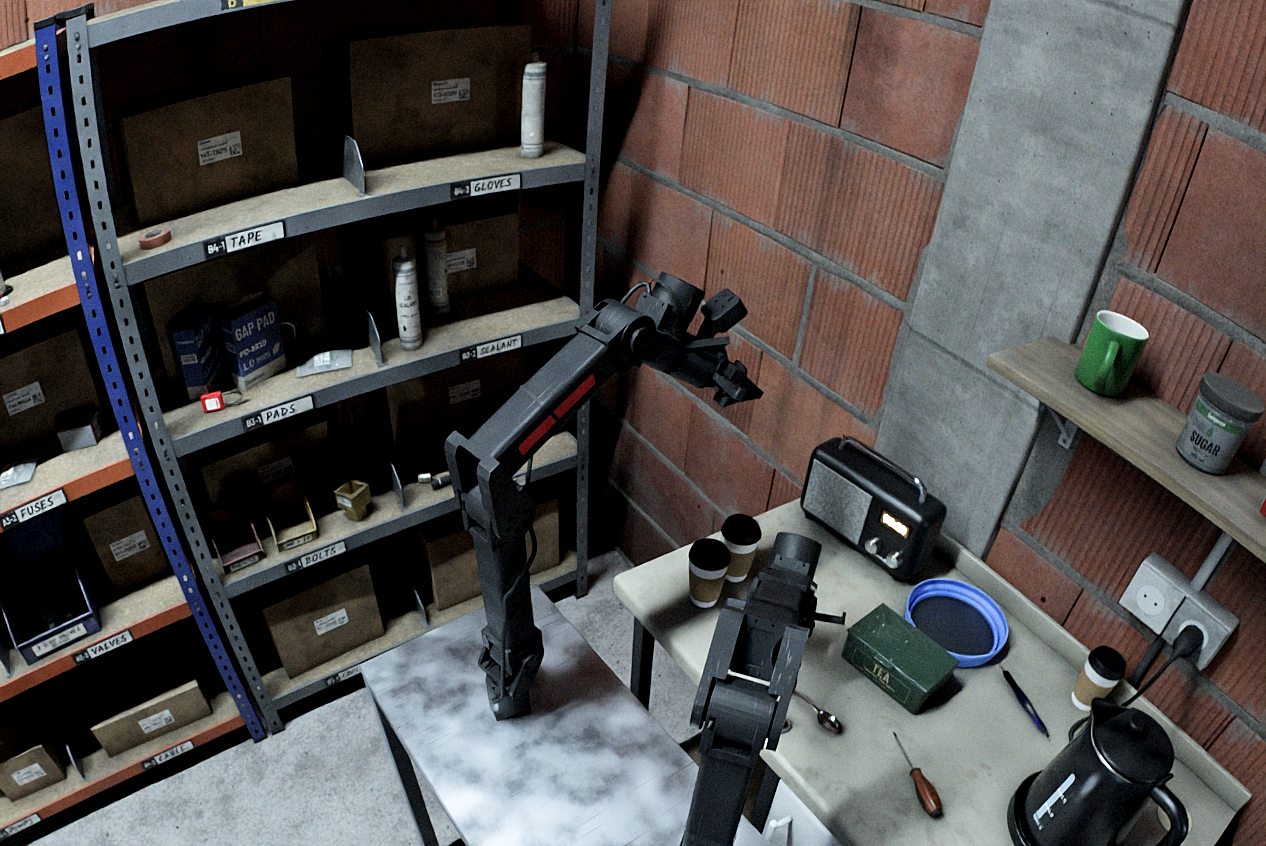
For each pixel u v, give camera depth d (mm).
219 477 1690
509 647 1049
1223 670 1115
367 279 1878
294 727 2007
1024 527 1343
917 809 1074
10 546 1469
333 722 2041
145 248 1123
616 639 2398
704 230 1707
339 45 1339
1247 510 867
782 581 933
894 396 1441
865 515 1368
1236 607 1064
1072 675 1295
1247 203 829
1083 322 1100
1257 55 722
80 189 1210
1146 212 950
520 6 1590
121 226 1213
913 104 1167
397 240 1659
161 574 1611
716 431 1966
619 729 1156
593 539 2698
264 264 1470
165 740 1763
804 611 961
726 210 1627
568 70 1838
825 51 1247
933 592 1377
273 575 1699
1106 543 1219
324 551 1758
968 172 1126
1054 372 1036
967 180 1134
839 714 1177
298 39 1360
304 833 1797
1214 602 1077
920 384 1381
